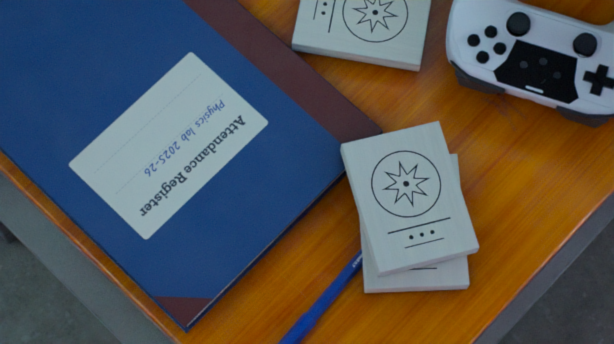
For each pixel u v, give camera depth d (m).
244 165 1.037
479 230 1.040
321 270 1.029
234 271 1.008
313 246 1.035
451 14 1.058
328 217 1.044
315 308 1.009
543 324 1.790
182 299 1.000
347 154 1.023
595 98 1.035
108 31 1.076
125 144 1.043
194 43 1.073
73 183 1.031
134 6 1.084
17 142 1.043
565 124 1.071
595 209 1.048
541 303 1.800
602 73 1.036
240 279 1.025
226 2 1.085
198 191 1.029
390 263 0.996
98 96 1.057
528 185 1.053
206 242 1.015
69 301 1.800
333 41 1.078
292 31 1.099
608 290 1.807
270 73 1.064
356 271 1.022
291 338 0.999
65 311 1.795
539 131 1.069
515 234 1.039
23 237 1.622
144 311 1.019
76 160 1.038
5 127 1.047
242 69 1.065
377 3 1.089
